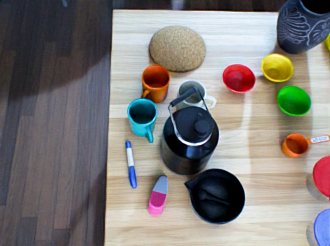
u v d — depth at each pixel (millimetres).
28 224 1662
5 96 1949
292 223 895
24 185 1741
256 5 2384
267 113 1032
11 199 1707
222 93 1051
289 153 951
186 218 882
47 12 2231
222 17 1183
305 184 943
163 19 1161
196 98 1019
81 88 2006
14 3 2244
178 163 837
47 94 1973
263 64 1074
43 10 2236
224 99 1042
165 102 1024
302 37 1010
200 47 1109
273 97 1057
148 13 1168
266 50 1134
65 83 2013
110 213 874
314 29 988
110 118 989
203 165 876
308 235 884
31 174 1768
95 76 2048
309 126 1022
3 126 1871
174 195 905
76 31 2181
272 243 870
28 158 1803
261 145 985
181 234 864
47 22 2196
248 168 952
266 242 870
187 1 2356
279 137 1000
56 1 2276
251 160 963
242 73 1065
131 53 1092
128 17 1154
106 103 1974
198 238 863
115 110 1001
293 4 1008
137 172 925
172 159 837
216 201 867
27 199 1712
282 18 1032
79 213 1700
